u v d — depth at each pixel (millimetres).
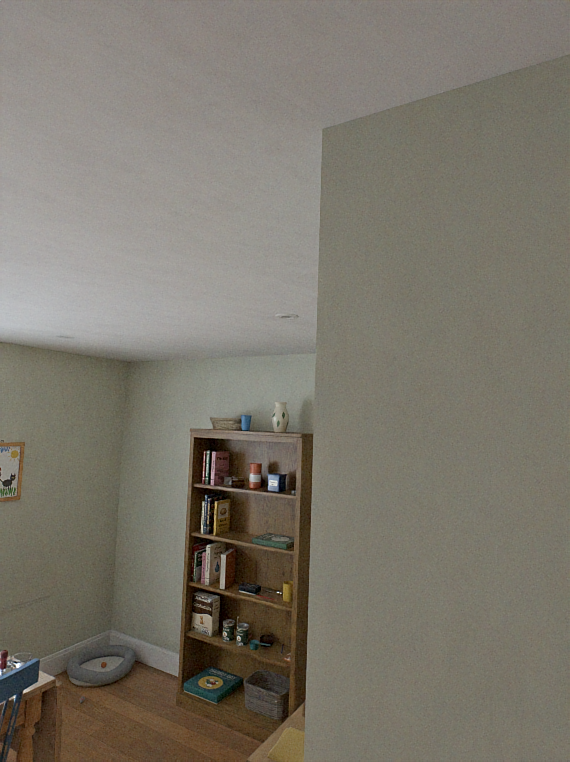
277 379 3350
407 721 620
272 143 809
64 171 927
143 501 3877
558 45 583
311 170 891
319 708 681
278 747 1446
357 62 621
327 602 689
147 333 2686
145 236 1245
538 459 573
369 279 701
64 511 3590
